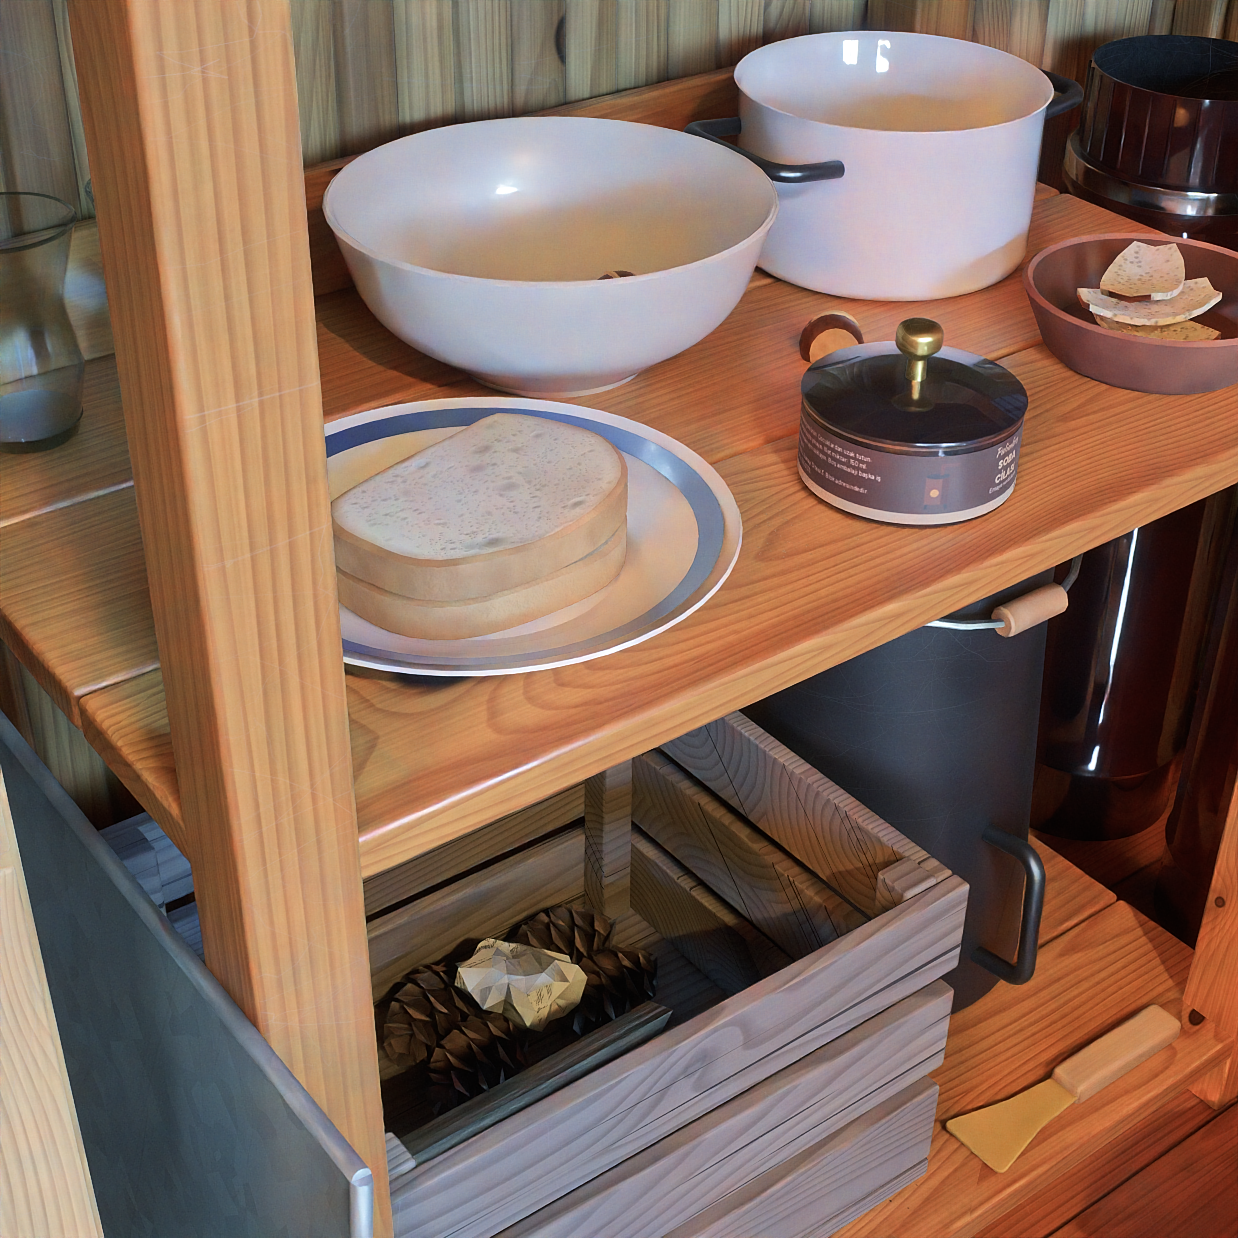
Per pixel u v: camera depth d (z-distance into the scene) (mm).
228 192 452
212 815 557
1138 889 1265
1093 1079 1028
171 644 536
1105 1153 1079
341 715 550
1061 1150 1005
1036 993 1101
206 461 483
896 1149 957
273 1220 614
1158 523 1166
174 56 429
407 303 762
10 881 456
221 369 474
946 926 885
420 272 742
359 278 783
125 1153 733
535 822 1080
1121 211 1071
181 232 450
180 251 452
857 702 966
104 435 787
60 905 716
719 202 858
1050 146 1194
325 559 521
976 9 1106
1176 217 1057
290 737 542
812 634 671
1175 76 1138
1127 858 1291
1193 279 863
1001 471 729
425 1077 997
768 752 964
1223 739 1130
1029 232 931
